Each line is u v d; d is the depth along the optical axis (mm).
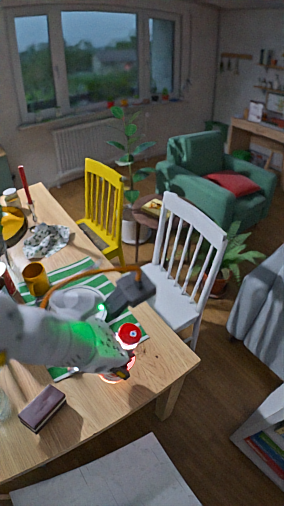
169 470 507
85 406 545
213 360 1364
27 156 2704
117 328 729
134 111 3222
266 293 1031
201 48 3191
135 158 3665
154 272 1314
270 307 1018
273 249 2117
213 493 795
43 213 1233
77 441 474
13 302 203
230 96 3638
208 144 2052
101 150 3161
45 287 811
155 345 685
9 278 794
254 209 1943
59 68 2356
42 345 246
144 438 581
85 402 554
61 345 273
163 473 501
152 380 603
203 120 4059
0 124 2312
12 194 1178
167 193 1101
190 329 1540
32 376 600
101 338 374
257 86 2999
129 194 1879
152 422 1098
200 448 978
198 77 3484
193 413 1127
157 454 543
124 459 533
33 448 449
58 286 260
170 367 631
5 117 2304
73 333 300
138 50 2770
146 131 3524
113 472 503
